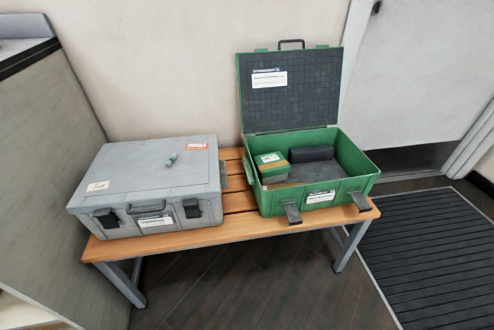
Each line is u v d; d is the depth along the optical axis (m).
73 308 0.588
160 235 0.658
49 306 0.514
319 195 0.666
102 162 0.657
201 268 1.030
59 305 0.543
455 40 0.941
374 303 0.920
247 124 0.797
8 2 0.584
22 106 0.503
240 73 0.728
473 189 1.396
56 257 0.551
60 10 0.611
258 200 0.690
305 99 0.803
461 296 0.934
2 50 0.525
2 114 0.454
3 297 0.606
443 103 1.152
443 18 0.874
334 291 0.954
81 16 0.626
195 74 0.778
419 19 0.861
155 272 1.017
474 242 1.120
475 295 0.937
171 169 0.632
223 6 0.666
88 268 0.668
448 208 1.280
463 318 0.875
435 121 1.225
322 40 0.776
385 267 1.027
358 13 0.727
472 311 0.893
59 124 0.615
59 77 0.636
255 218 0.702
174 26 0.678
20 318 0.569
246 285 0.974
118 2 0.620
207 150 0.699
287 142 0.857
